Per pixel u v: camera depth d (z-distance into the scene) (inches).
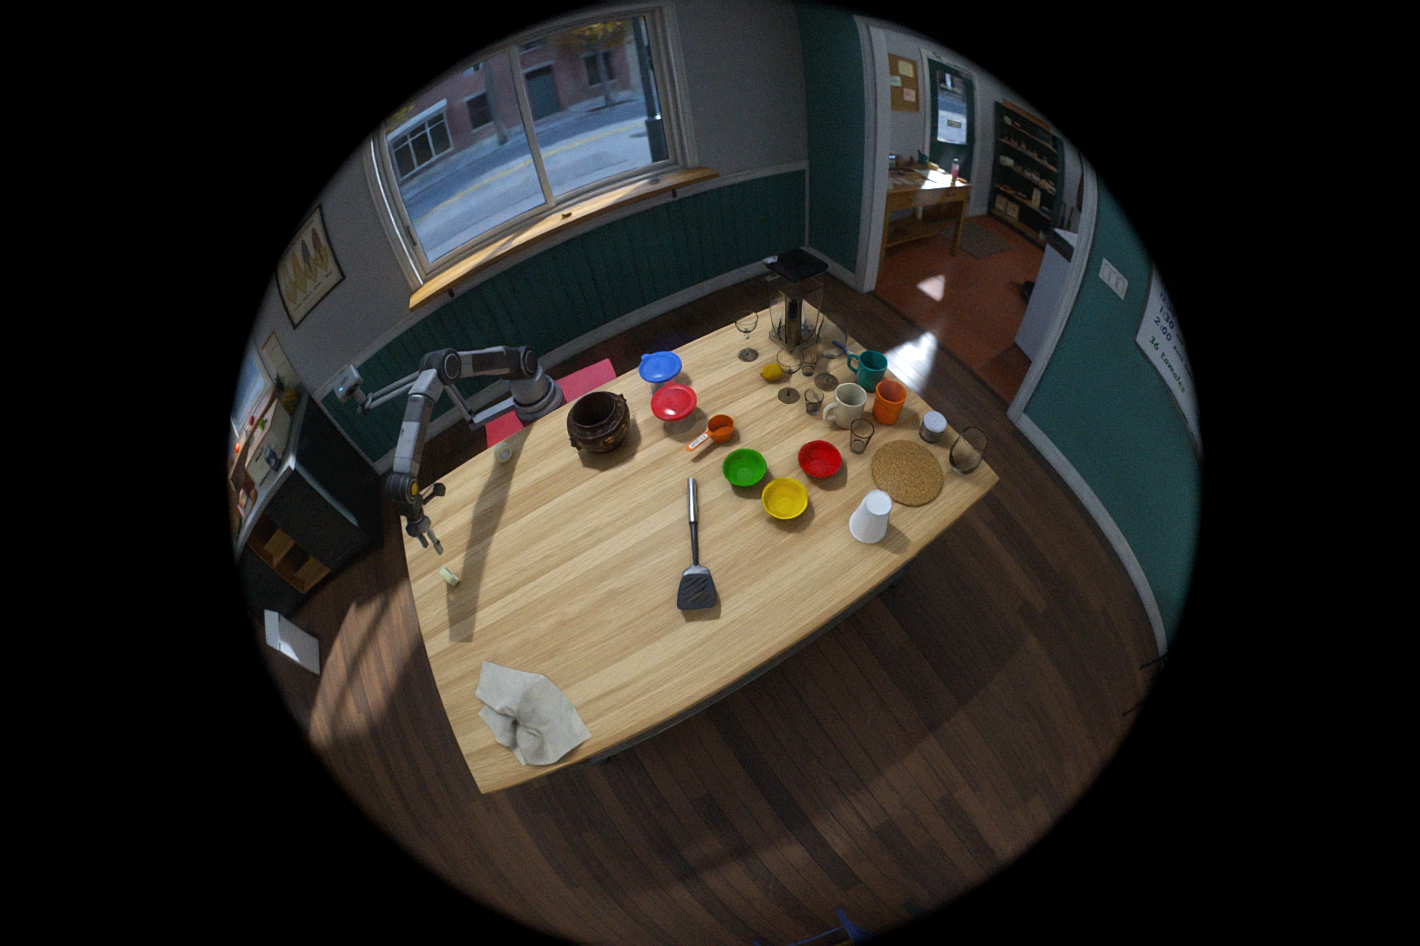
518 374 45.52
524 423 51.03
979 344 97.34
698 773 55.68
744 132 80.81
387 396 39.89
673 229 94.11
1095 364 55.19
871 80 57.21
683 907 41.16
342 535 70.60
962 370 92.72
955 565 68.91
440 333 80.29
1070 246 60.68
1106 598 58.78
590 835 49.77
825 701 60.05
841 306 107.45
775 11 48.24
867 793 50.84
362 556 80.26
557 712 31.85
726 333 53.93
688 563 38.40
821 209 103.50
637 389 50.09
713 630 35.04
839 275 113.58
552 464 45.57
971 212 139.94
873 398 46.37
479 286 78.47
